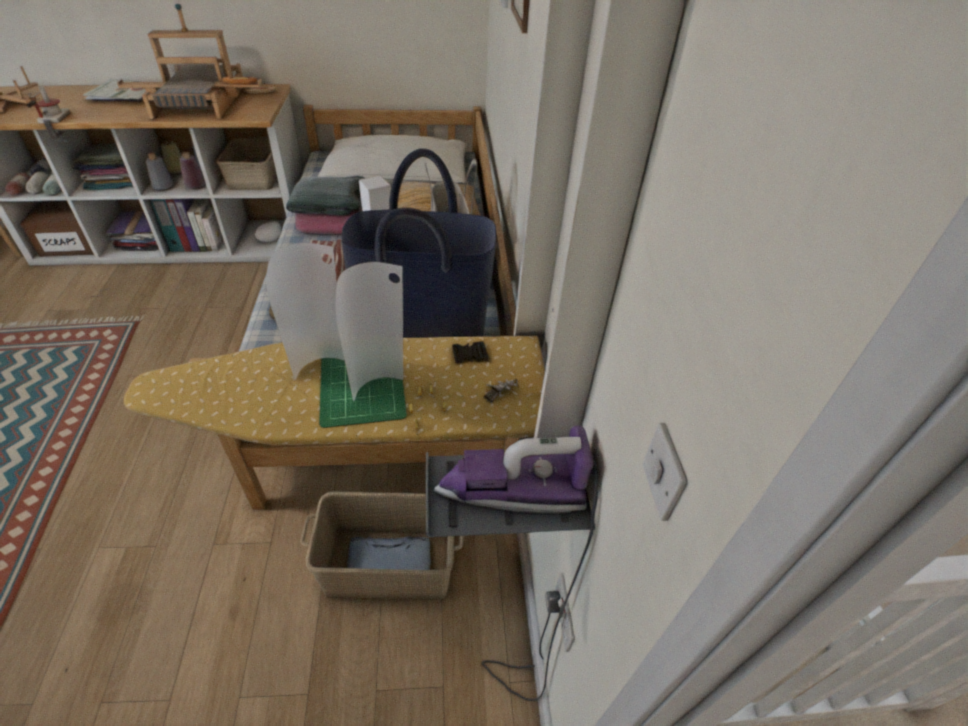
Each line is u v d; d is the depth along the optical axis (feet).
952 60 0.921
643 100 2.137
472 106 9.592
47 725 4.733
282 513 6.358
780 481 1.379
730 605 1.645
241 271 9.677
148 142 9.137
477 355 4.171
